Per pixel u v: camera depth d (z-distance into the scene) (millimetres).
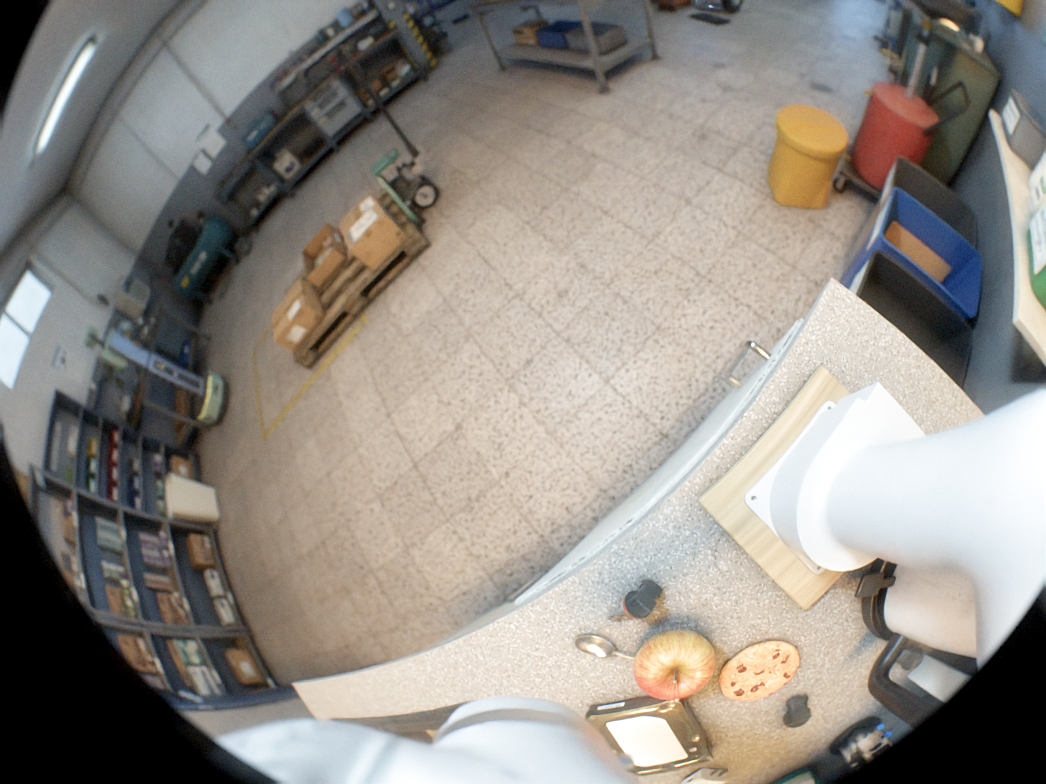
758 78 1920
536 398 1277
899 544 60
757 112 1734
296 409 1621
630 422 1124
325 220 2666
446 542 1035
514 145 2214
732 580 196
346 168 3131
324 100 3053
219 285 3294
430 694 160
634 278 1421
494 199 1966
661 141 1815
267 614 811
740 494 230
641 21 2984
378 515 1155
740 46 2229
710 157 1646
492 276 1662
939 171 898
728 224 1409
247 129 2888
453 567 968
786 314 1124
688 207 1523
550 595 235
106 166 1244
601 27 2289
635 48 2176
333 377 1654
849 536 107
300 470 1381
